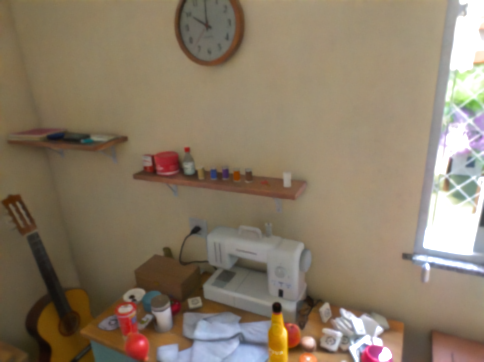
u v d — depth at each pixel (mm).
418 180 996
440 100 919
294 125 1114
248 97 1157
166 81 1288
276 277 1154
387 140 1000
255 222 1310
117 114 1457
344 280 1214
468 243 1063
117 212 1667
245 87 1150
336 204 1136
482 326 1047
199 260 1515
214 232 1255
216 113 1234
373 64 953
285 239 1194
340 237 1168
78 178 1721
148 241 1631
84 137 1432
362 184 1075
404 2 876
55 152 1738
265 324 1170
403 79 932
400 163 1004
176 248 1558
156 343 1124
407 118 958
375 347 772
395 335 1092
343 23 954
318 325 1153
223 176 1219
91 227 1804
